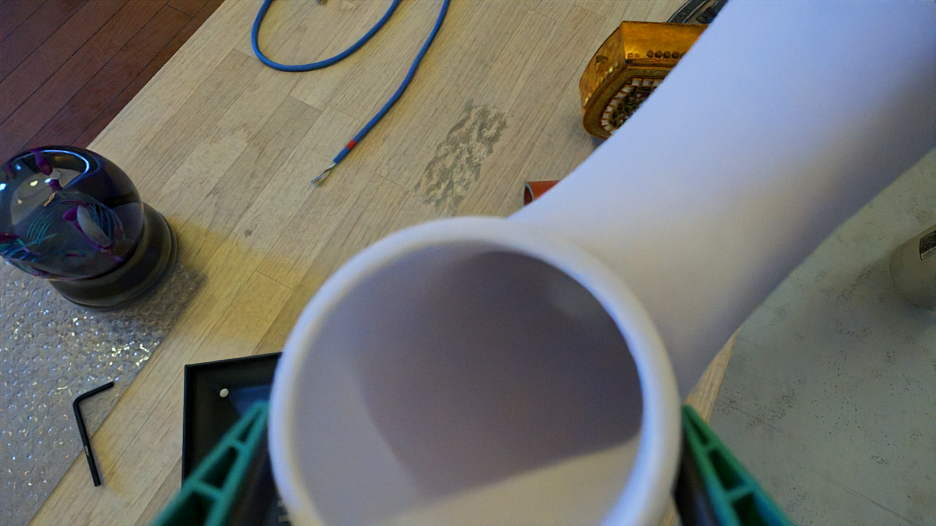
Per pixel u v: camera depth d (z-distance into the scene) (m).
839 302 0.721
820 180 0.146
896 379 0.688
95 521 0.447
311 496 0.093
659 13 0.686
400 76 0.626
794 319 0.708
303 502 0.091
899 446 0.658
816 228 0.153
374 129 0.598
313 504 0.093
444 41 0.648
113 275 0.476
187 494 0.089
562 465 0.148
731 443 0.646
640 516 0.089
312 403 0.104
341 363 0.116
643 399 0.162
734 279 0.146
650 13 0.685
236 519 0.087
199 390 0.451
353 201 0.565
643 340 0.096
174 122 0.584
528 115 0.618
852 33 0.131
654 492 0.090
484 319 0.173
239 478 0.091
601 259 0.119
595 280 0.099
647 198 0.145
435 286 0.142
